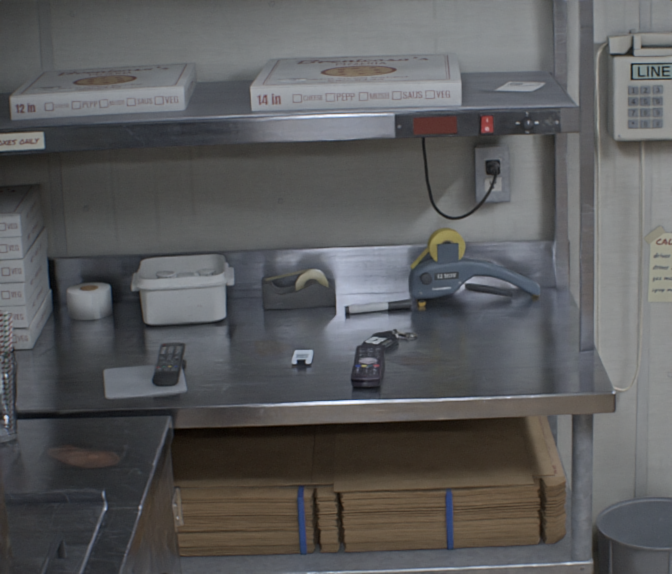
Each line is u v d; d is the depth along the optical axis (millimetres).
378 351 2911
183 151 3280
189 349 3027
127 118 2814
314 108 2832
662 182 3333
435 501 2921
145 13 3195
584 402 2745
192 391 2796
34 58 3212
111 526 2247
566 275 3332
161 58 3223
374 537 2936
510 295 3293
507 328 3104
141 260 3323
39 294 3174
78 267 3322
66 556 2125
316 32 3219
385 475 2977
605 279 3390
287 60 3140
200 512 2910
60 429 2626
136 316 3245
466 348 2991
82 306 3220
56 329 3172
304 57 3233
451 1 3210
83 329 3168
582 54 2800
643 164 3262
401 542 2941
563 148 3254
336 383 2820
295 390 2790
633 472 3519
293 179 3305
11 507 2287
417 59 3097
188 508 2908
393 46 3233
